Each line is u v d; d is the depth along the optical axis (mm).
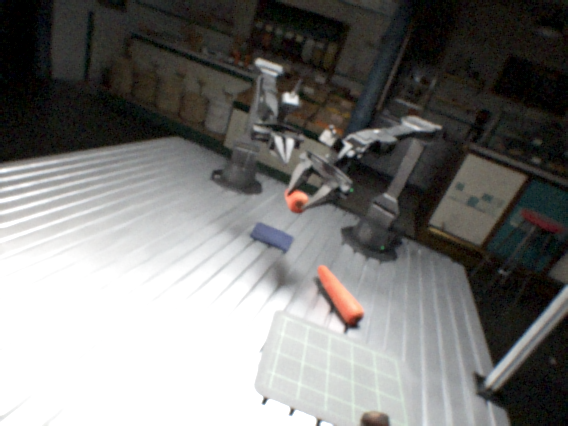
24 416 417
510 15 4655
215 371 570
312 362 643
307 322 738
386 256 1145
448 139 5334
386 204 1131
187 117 4100
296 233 1104
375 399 612
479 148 2994
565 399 1957
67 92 4214
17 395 435
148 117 4208
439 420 618
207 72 4263
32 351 492
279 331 688
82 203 879
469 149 3162
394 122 5040
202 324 643
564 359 2386
